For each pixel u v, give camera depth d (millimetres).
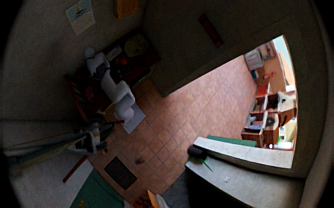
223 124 2806
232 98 3097
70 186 648
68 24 378
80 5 346
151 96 2068
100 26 705
